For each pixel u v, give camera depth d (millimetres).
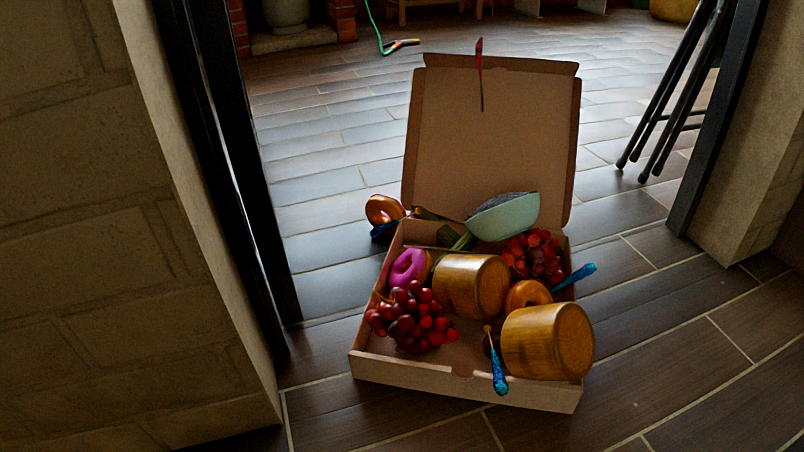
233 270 539
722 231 814
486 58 880
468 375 667
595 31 2578
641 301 769
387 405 635
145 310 413
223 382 516
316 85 1821
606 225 959
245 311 555
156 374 471
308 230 992
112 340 420
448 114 950
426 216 925
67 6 245
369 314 687
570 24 2740
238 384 530
